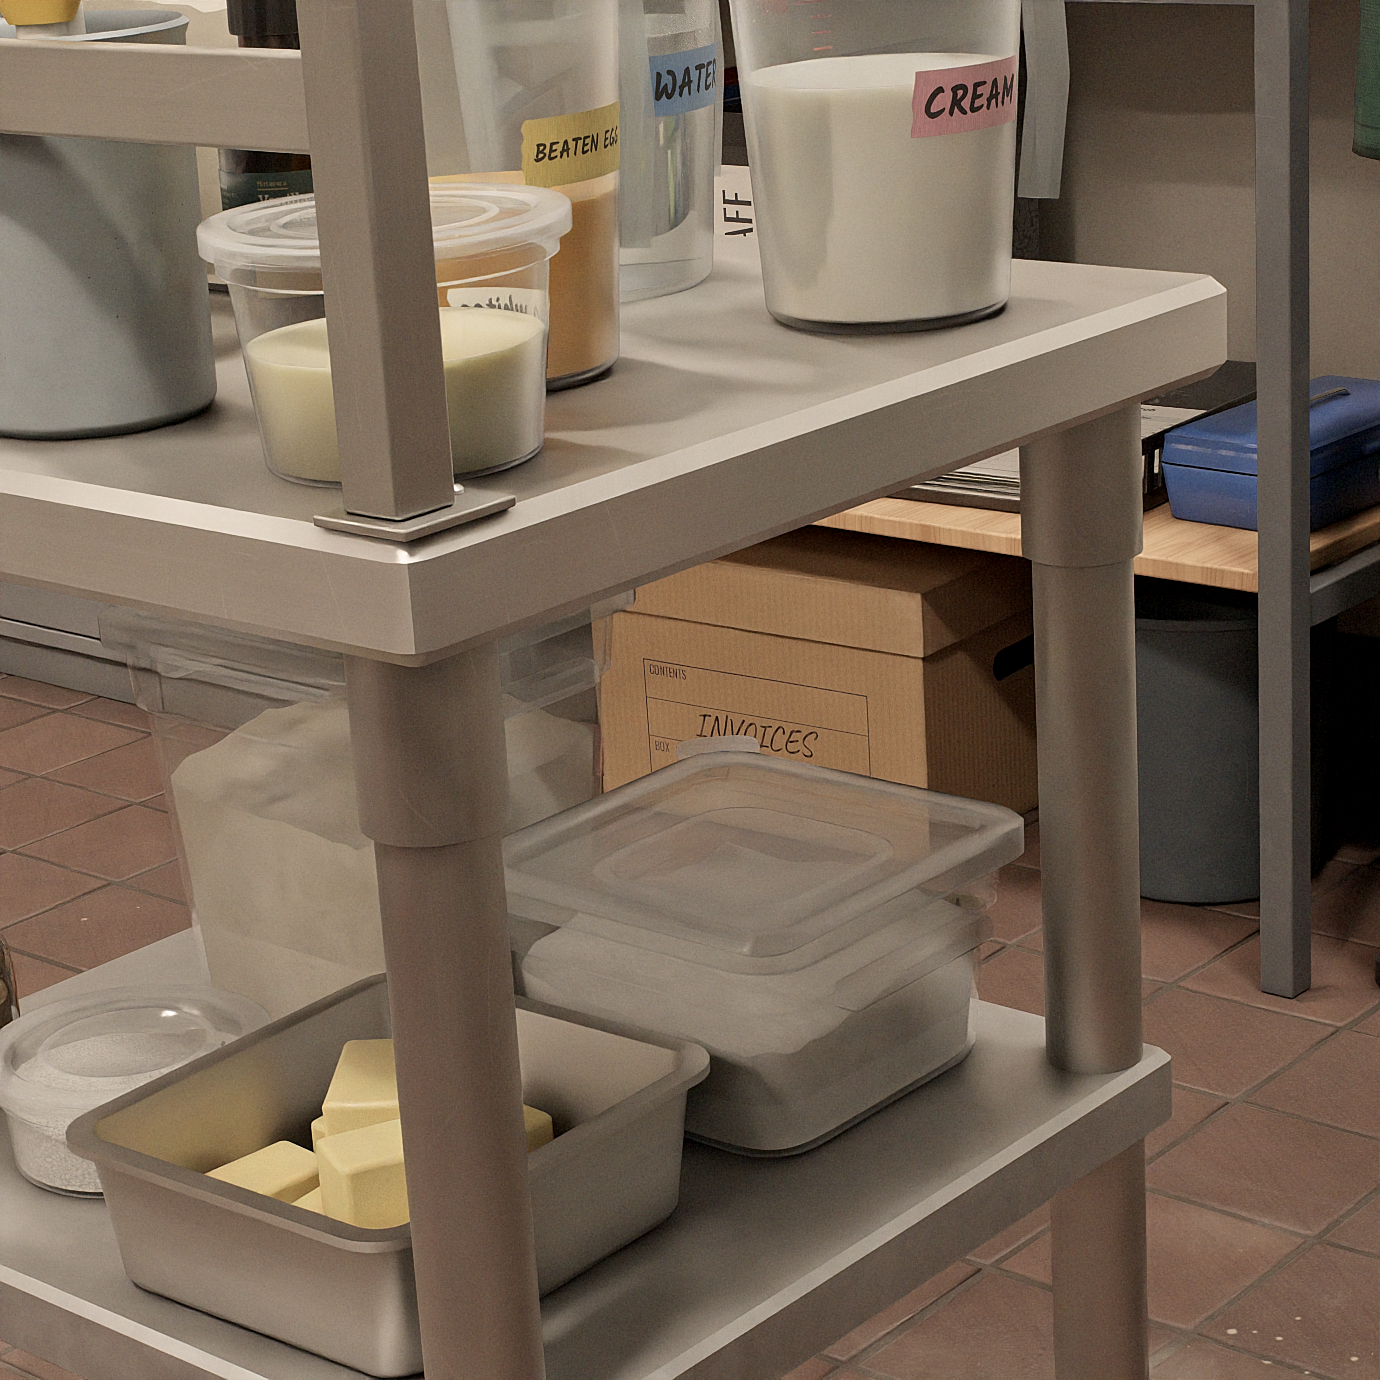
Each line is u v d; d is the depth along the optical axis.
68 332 1.093
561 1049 1.274
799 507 1.082
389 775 1.008
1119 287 1.257
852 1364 2.067
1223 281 2.985
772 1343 1.178
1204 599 2.908
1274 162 2.378
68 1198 1.293
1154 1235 2.206
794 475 1.077
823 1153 1.291
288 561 0.979
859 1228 1.227
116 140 1.005
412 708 0.999
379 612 0.958
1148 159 3.003
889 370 1.136
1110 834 1.315
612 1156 1.197
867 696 2.890
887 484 1.117
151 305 1.102
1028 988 2.628
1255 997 2.581
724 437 1.055
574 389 1.137
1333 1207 2.230
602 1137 1.174
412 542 0.952
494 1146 1.052
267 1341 1.170
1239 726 2.711
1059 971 1.340
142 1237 1.195
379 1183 1.162
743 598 2.941
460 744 1.006
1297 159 2.378
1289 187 2.376
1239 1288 2.129
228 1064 1.256
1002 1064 1.362
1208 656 2.688
